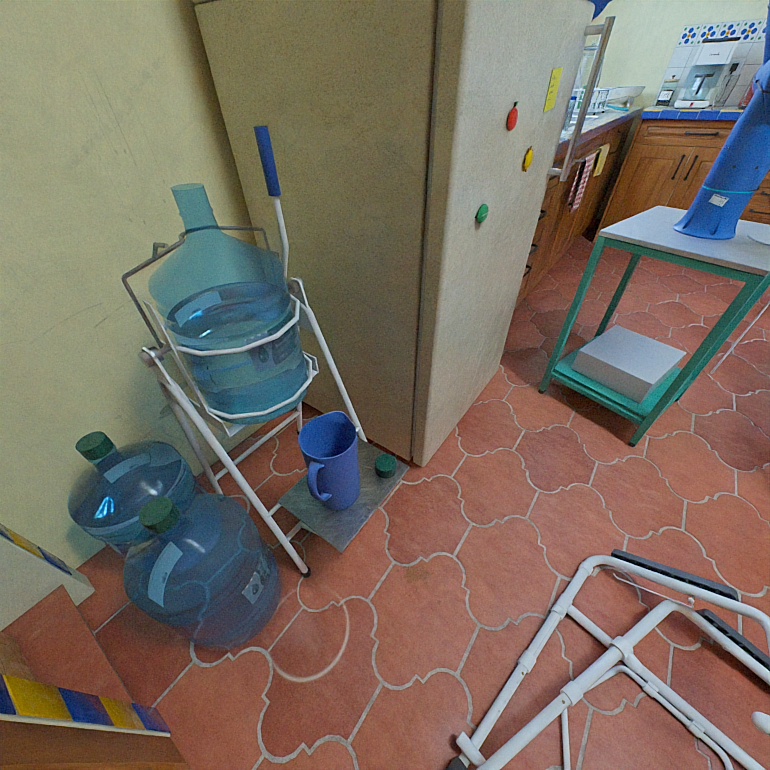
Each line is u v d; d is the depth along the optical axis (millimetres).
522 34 616
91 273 801
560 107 921
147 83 750
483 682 827
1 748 363
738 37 2039
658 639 880
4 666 713
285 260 784
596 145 1993
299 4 609
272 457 1346
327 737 766
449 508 1165
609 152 2411
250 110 802
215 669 858
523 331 1967
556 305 2181
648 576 900
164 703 813
